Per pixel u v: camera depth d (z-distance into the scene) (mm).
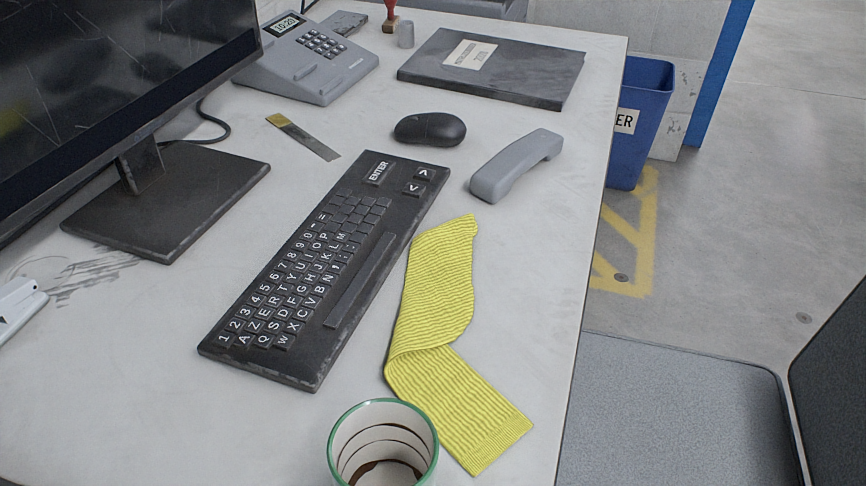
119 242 715
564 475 813
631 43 2020
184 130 935
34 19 559
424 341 610
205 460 522
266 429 546
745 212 2020
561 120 977
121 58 663
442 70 1066
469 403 566
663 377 945
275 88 1015
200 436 540
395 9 1337
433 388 577
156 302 661
